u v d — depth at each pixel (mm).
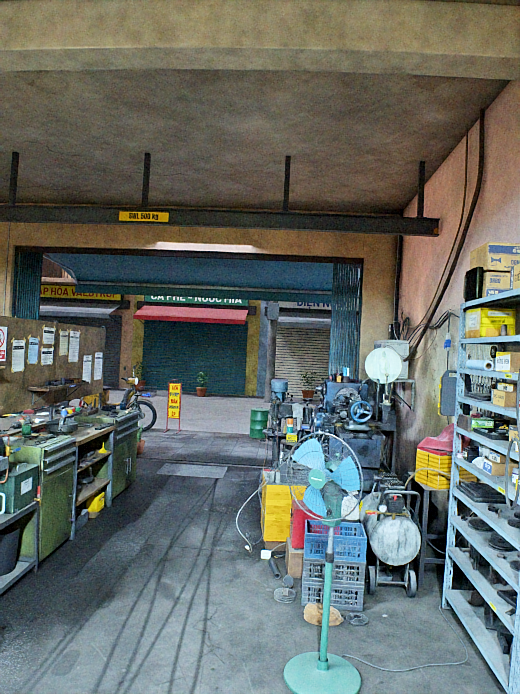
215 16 2508
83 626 2630
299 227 4679
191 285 8211
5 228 6704
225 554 3715
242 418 11114
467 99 3418
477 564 2708
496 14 2428
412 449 5230
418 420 5060
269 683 2253
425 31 2447
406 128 3944
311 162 4802
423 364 4986
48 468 3354
